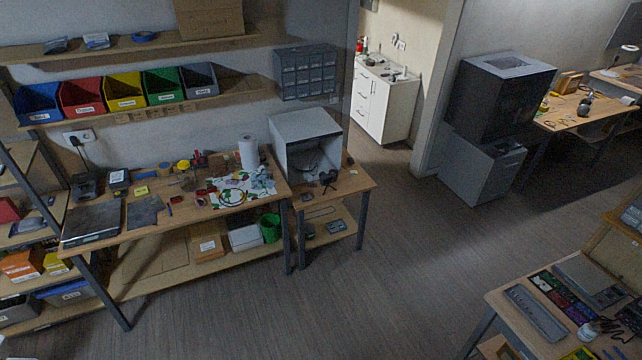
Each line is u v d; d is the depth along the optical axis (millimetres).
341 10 2190
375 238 2970
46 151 1938
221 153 2419
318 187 2364
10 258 1971
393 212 3227
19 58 1500
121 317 2192
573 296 1587
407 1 3556
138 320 2361
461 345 2249
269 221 2552
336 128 2267
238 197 2054
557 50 3299
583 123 3061
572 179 3653
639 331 1368
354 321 2372
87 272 1867
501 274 2690
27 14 1592
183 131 2253
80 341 2243
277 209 3062
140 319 2366
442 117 3212
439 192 3462
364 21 4411
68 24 1675
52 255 2052
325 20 2187
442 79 2923
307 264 2746
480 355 2200
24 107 1716
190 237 2572
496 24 2788
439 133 3337
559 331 1458
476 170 3113
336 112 2670
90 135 2021
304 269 2708
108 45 1620
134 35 1701
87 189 2020
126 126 2084
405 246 2903
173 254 2436
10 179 1611
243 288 2567
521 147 3051
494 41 2893
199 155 2410
